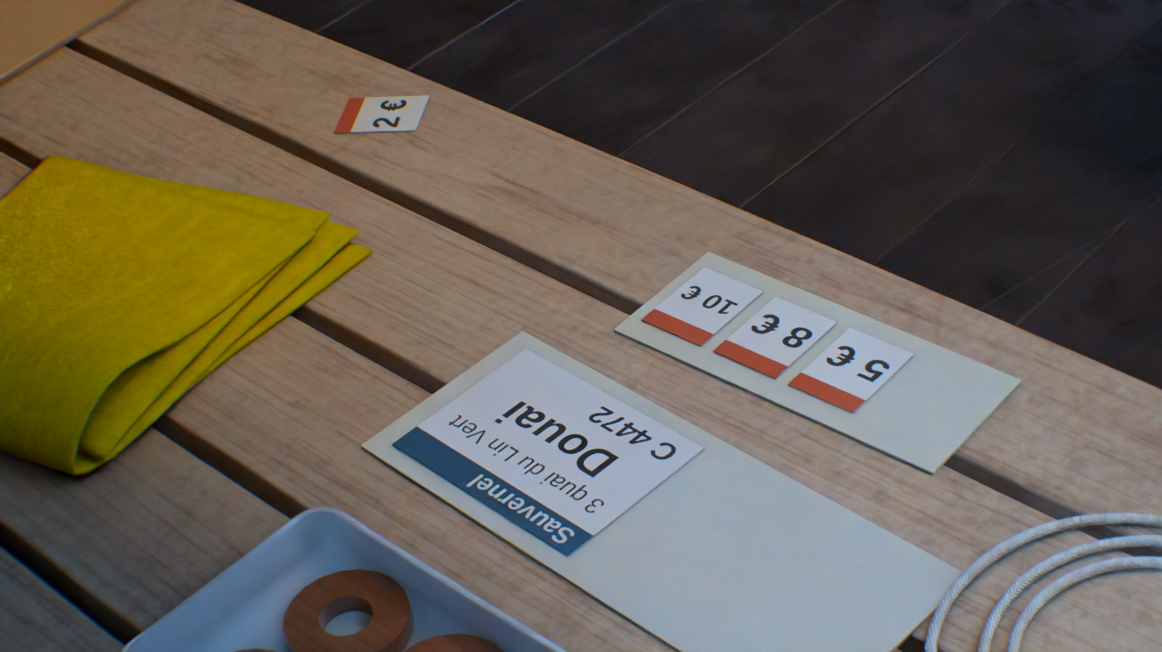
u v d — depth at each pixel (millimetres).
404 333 814
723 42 1442
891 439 729
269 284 842
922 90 1365
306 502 742
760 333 784
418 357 801
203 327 817
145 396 785
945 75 1377
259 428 778
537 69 1443
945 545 687
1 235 884
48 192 912
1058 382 744
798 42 1431
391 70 977
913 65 1390
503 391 775
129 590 716
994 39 1407
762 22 1458
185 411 792
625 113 1384
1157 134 1294
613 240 846
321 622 682
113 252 865
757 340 781
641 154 1342
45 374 789
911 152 1309
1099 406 731
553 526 714
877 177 1292
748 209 1281
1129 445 713
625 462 736
